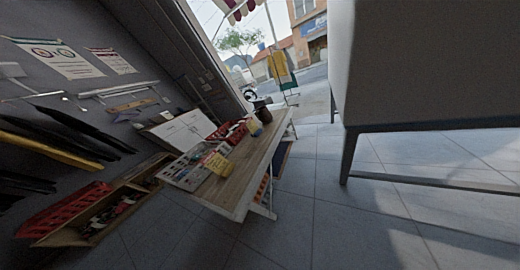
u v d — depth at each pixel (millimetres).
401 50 221
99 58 1320
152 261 770
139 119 1584
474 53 197
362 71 264
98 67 1312
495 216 488
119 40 1459
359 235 568
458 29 184
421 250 476
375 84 276
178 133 1616
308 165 1034
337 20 386
